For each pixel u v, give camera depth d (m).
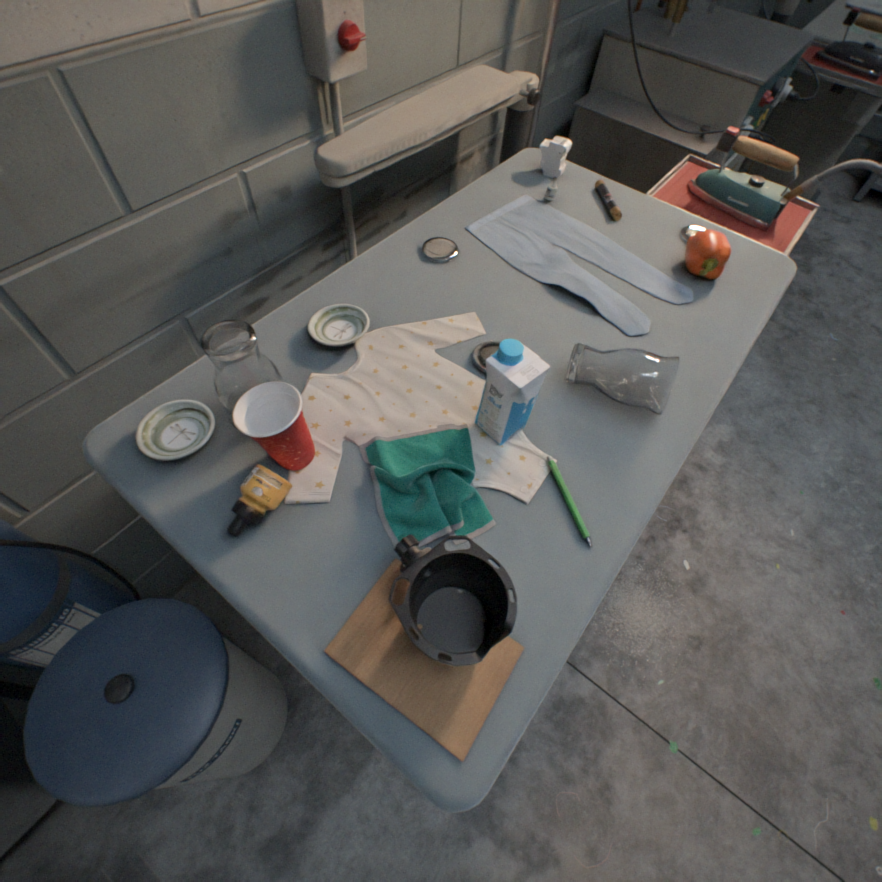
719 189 1.112
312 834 1.120
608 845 1.144
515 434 0.708
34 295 0.695
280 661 1.313
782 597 1.505
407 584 0.576
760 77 1.349
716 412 1.901
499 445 0.696
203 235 0.851
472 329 0.822
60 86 0.596
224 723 0.821
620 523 0.643
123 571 1.161
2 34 0.533
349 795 1.164
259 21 0.732
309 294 0.847
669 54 1.432
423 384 0.749
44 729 0.720
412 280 0.886
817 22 1.901
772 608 1.483
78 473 0.915
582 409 0.745
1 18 0.526
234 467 0.651
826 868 1.151
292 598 0.562
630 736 1.270
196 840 1.101
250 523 0.609
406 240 0.951
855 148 2.974
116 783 0.691
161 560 1.253
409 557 0.513
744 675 1.372
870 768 1.267
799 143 2.240
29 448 0.814
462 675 0.526
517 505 0.647
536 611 0.572
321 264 1.123
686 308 0.893
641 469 0.692
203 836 1.105
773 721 1.312
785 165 1.026
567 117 1.684
